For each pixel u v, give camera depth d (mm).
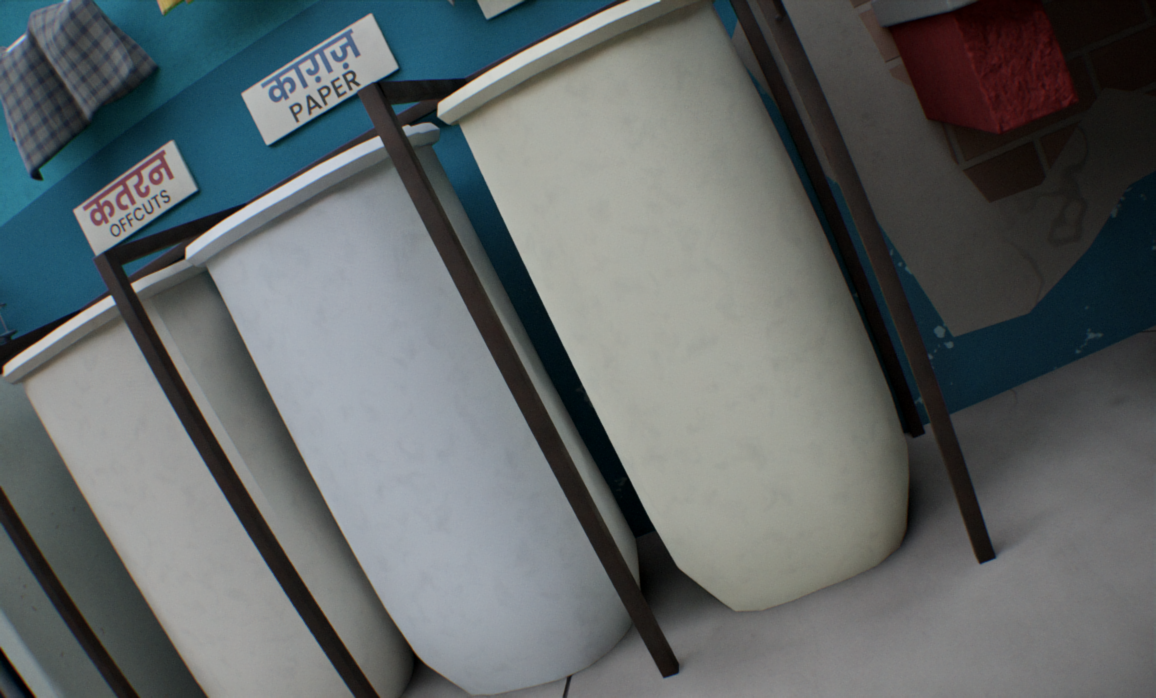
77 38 1153
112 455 1103
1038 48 828
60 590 1143
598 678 1098
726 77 911
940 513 1070
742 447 980
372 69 1231
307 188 948
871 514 993
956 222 1202
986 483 1077
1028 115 851
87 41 1160
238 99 1275
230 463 1039
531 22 1191
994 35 831
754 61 1171
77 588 1290
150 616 1416
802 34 1150
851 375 975
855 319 1025
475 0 1190
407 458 1035
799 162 1207
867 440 984
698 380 964
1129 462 953
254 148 1297
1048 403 1172
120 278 967
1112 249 1180
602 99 885
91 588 1317
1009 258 1207
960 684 788
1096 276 1196
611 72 875
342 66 1234
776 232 934
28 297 1433
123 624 1351
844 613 984
